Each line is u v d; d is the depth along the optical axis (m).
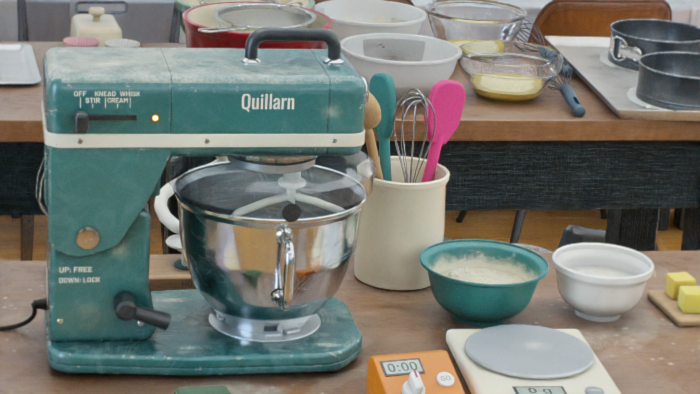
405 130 3.292
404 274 2.453
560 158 3.424
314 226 2.113
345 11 3.773
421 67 3.299
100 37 3.541
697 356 2.303
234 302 2.156
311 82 2.092
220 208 2.298
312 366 2.164
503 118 3.334
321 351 2.170
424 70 3.305
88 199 2.081
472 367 2.170
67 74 2.042
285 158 2.132
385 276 2.457
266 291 2.137
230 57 2.157
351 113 2.108
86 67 2.074
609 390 2.127
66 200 2.076
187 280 2.412
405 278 2.456
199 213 2.123
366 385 2.161
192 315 2.256
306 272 2.134
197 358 2.134
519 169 3.416
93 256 2.124
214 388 2.080
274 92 2.082
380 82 2.484
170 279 2.407
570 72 3.649
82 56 2.122
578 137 3.363
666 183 3.485
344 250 2.167
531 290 2.338
